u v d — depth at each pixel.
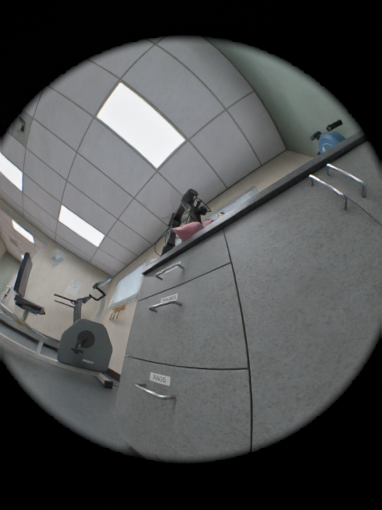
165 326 0.379
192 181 1.806
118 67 0.665
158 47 0.520
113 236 2.662
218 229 0.464
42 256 2.470
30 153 1.223
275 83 0.549
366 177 0.135
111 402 0.541
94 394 0.575
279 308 0.201
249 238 0.345
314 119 0.544
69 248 3.052
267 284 0.244
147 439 0.147
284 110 0.774
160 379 0.267
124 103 1.035
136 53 0.553
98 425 0.250
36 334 0.728
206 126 1.263
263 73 0.531
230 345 0.223
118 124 1.225
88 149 1.416
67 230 2.573
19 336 0.975
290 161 1.163
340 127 0.372
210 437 0.111
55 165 1.500
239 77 0.769
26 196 1.828
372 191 0.121
